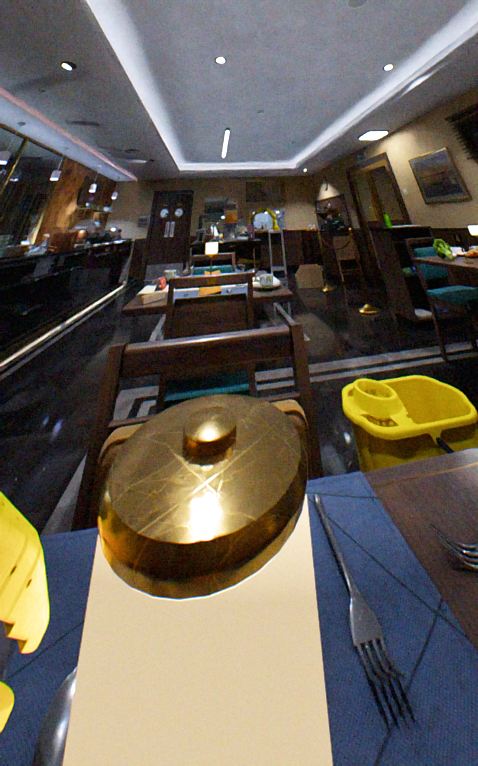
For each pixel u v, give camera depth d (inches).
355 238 213.94
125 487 3.43
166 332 42.17
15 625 3.18
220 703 2.31
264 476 3.48
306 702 2.56
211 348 19.66
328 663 7.74
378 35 97.51
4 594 3.18
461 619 8.52
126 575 2.73
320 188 290.11
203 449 3.80
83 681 2.60
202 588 2.61
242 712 2.31
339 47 103.04
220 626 2.53
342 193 240.05
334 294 164.32
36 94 105.89
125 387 76.52
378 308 130.61
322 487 13.18
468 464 14.06
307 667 2.70
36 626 3.32
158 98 134.80
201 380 43.32
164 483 3.42
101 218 250.77
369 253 194.87
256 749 2.24
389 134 178.59
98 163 209.39
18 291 104.51
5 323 98.20
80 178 208.24
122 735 2.25
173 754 2.16
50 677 7.66
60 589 9.70
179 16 83.83
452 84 116.38
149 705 2.30
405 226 128.58
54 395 74.01
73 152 178.37
